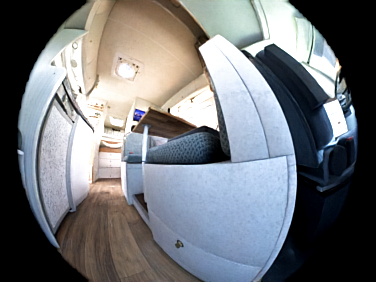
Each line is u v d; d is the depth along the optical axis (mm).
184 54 861
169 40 640
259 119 99
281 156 73
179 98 1403
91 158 1016
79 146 441
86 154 580
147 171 345
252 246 55
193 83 1207
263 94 93
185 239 149
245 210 89
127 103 1714
